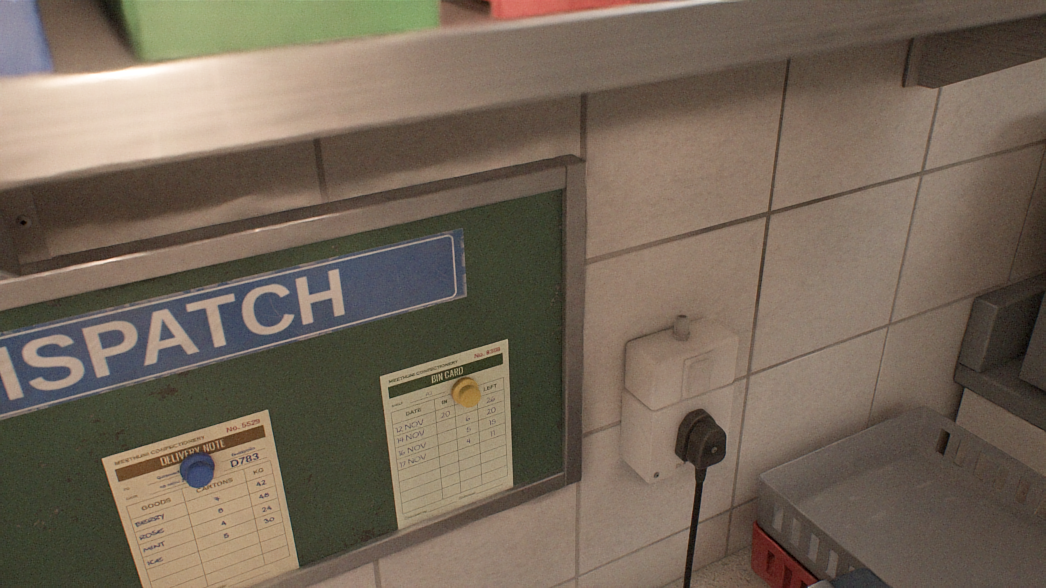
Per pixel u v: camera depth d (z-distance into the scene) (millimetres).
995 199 923
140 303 507
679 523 891
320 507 635
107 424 529
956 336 1002
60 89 191
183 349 532
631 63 261
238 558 617
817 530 814
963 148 859
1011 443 994
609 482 809
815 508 920
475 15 243
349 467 633
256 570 629
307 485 621
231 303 534
